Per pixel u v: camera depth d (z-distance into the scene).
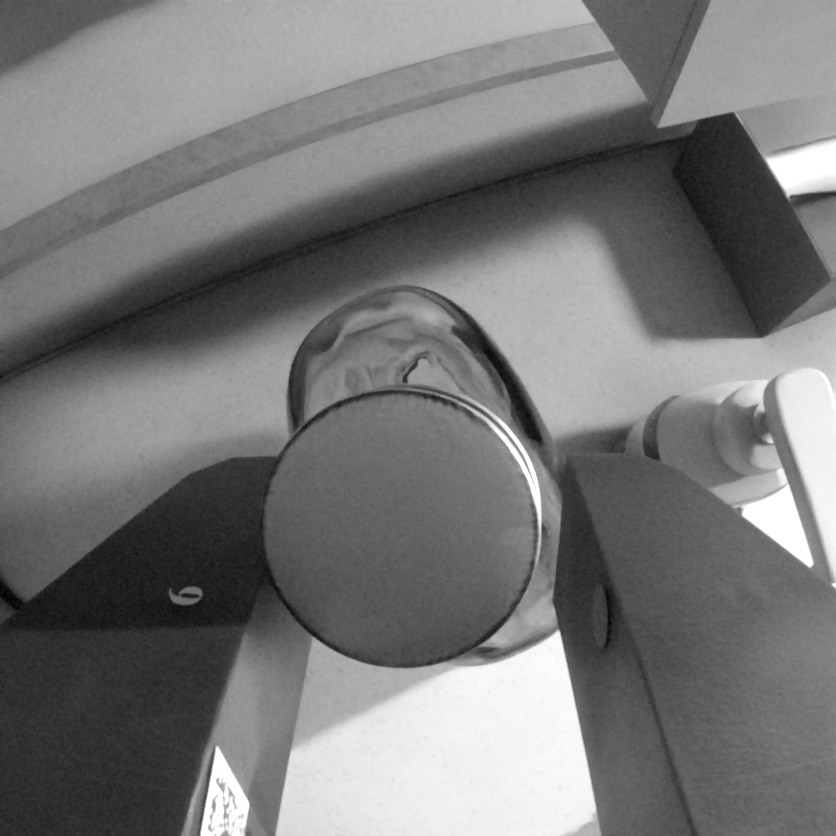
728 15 0.136
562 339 0.363
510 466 0.068
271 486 0.070
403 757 0.318
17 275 0.285
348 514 0.069
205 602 0.066
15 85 0.204
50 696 0.052
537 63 0.285
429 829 0.309
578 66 0.293
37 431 0.358
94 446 0.355
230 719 0.055
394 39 0.268
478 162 0.354
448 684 0.326
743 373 0.357
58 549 0.343
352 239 0.377
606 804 0.065
